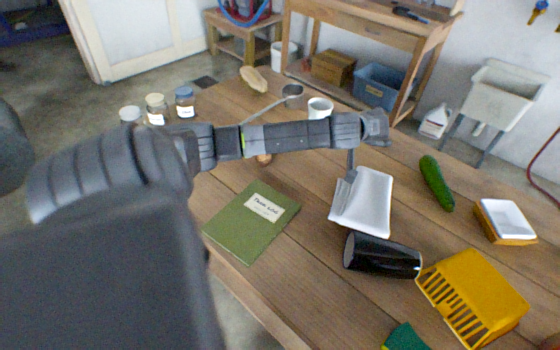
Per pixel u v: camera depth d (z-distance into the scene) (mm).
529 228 733
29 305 119
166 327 117
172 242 143
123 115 877
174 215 155
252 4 2648
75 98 2603
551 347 536
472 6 1992
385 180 795
